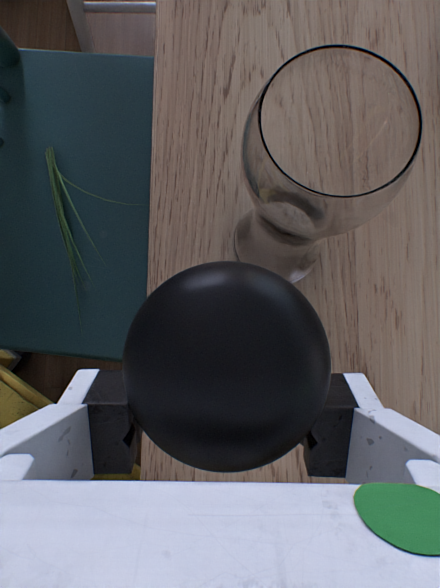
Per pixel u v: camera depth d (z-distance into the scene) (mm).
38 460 85
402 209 288
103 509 57
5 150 599
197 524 55
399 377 272
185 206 286
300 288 279
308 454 100
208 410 81
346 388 102
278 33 305
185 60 301
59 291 573
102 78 618
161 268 279
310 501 59
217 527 54
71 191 593
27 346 562
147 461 262
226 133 294
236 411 80
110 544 52
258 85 299
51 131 605
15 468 74
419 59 304
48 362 1007
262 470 263
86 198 592
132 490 60
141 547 52
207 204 286
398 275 282
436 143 295
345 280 281
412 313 278
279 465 263
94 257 580
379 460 90
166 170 289
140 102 614
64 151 601
